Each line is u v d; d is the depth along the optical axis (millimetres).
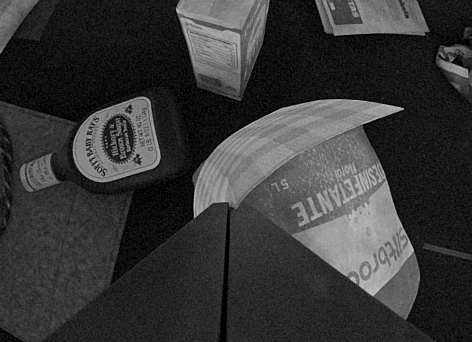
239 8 280
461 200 464
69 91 468
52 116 459
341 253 290
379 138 471
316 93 476
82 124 404
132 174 392
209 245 76
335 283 53
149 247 446
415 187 464
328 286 52
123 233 447
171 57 477
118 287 54
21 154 451
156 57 477
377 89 480
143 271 62
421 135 474
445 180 467
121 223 444
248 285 55
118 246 440
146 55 477
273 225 88
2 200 434
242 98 472
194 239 80
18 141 453
